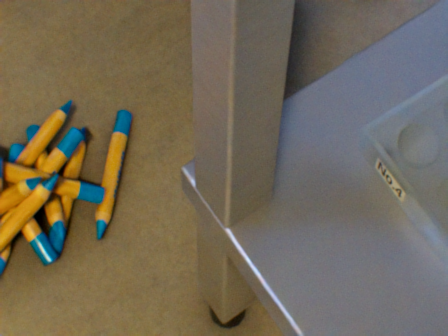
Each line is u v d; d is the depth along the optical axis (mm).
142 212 803
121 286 770
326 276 563
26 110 849
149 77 870
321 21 907
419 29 655
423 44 649
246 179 537
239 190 543
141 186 815
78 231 792
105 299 764
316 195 589
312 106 621
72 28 895
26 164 788
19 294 763
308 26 904
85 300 763
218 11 411
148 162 826
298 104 621
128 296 766
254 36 422
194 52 466
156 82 867
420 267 567
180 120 848
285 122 614
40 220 796
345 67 637
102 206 788
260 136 506
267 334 754
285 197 588
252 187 552
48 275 772
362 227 579
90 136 837
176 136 840
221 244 598
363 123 616
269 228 577
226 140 490
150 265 780
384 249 573
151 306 762
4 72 868
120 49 884
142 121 846
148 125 845
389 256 570
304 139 608
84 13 904
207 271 674
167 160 828
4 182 753
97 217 786
